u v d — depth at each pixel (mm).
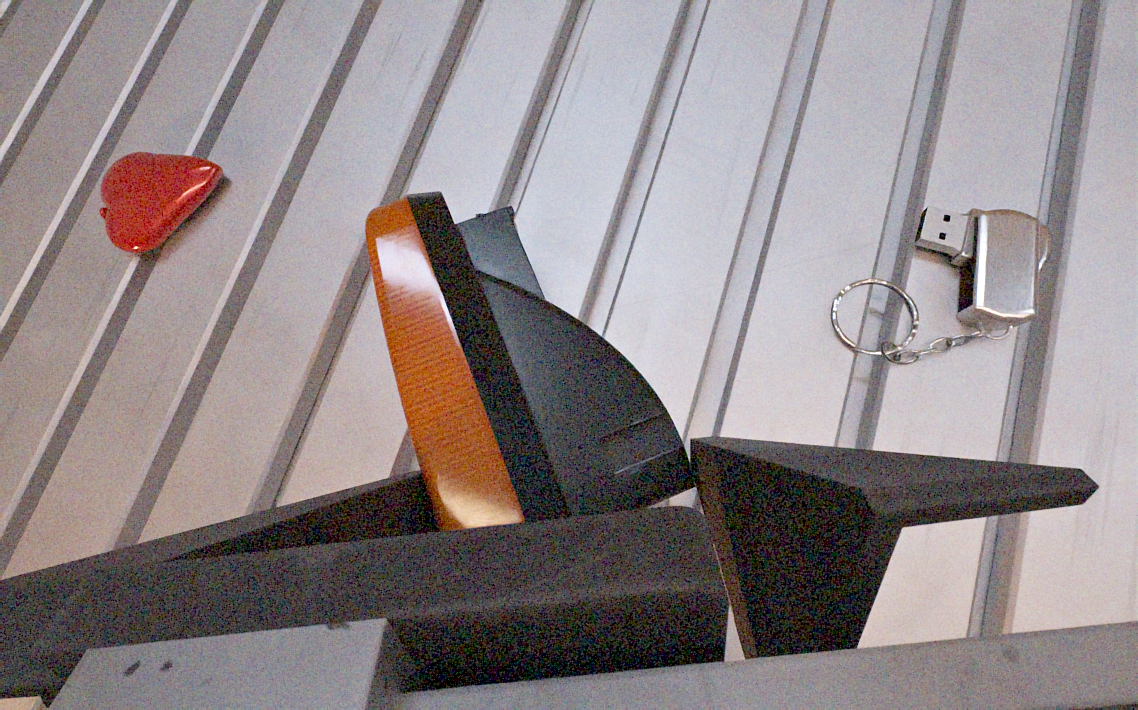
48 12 253
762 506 82
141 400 201
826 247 183
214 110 230
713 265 186
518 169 215
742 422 173
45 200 228
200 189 209
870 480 53
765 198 202
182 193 208
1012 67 189
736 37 206
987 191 180
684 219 191
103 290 214
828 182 188
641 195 209
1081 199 176
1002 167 182
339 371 194
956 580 156
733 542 105
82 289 215
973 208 171
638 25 212
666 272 188
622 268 203
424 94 218
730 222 189
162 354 204
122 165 213
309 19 233
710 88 202
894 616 156
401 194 222
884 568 52
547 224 197
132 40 243
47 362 210
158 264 214
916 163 198
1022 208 178
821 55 199
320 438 189
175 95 232
